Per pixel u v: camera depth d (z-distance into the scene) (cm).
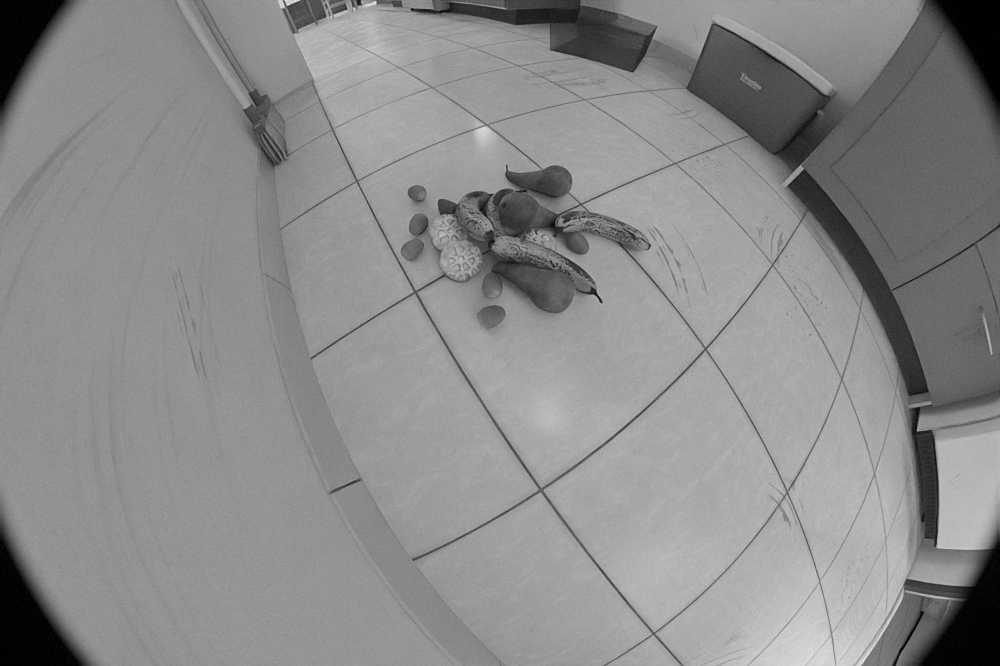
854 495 23.0
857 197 31.0
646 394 34.5
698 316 38.4
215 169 27.4
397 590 20.4
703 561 25.0
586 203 46.2
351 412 34.0
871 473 23.5
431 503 30.0
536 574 26.4
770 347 36.2
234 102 38.3
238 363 21.6
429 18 115.9
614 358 36.4
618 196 47.1
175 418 11.3
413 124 57.0
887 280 29.9
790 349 35.9
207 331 18.7
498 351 37.0
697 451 31.3
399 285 40.7
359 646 11.4
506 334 37.8
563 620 23.5
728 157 55.3
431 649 16.5
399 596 19.8
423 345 37.4
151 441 8.4
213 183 26.3
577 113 58.3
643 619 22.4
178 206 17.8
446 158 51.1
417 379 35.7
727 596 21.7
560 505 29.9
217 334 20.0
